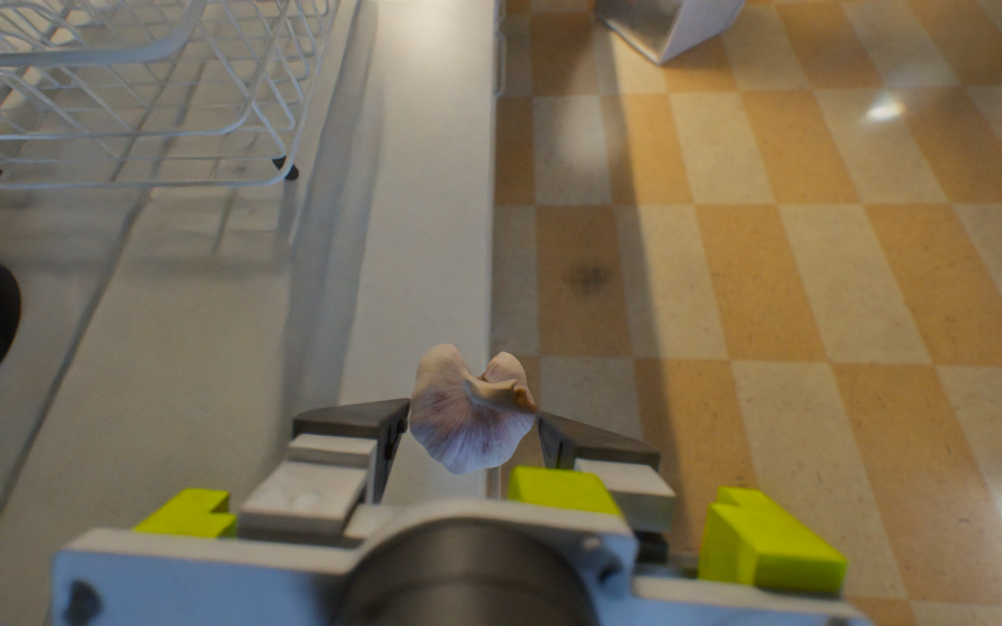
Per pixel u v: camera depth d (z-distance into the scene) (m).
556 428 0.125
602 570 0.066
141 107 0.301
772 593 0.071
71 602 0.064
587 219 1.311
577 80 1.584
